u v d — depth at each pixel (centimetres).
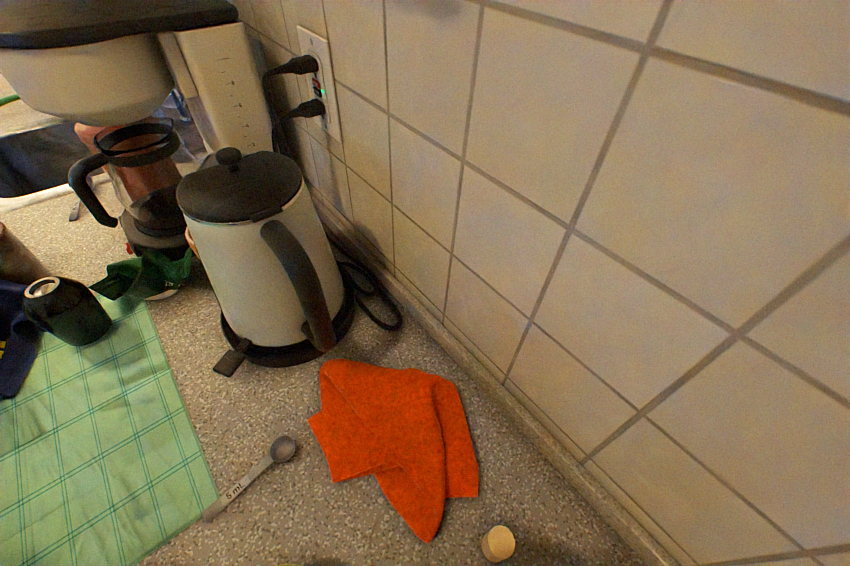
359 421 40.6
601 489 35.6
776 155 15.0
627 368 26.5
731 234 17.6
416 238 42.9
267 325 41.9
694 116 16.6
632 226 21.3
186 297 53.4
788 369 18.3
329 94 42.8
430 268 43.6
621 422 29.6
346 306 51.2
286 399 43.7
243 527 35.1
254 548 34.0
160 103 47.0
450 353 47.6
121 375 44.9
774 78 14.1
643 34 16.7
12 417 41.1
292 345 45.2
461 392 45.0
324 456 39.6
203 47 43.2
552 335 31.5
